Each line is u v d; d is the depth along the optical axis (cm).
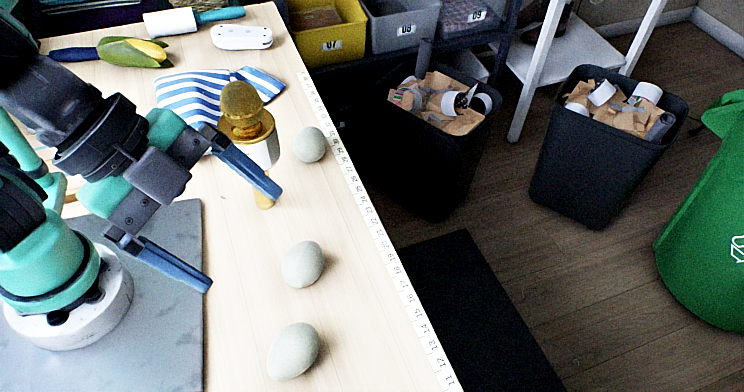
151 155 29.6
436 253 182.4
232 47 109.3
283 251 77.7
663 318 169.3
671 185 208.7
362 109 192.3
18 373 63.3
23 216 53.1
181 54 109.6
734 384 155.5
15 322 62.8
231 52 110.7
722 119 147.4
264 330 69.3
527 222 193.7
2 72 26.1
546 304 171.3
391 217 193.1
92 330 64.4
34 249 55.8
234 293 72.8
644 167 160.8
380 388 64.7
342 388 64.6
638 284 177.6
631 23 277.2
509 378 154.0
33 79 27.0
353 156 213.9
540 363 157.3
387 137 175.0
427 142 161.7
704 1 283.0
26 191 53.8
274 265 76.0
